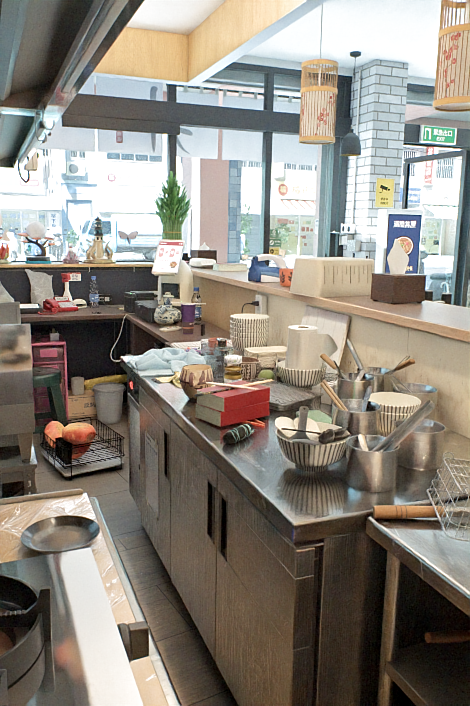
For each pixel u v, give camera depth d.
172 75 4.608
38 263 4.608
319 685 1.408
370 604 1.418
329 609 1.377
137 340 4.321
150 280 4.921
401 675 1.335
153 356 2.655
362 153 5.410
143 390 2.589
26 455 2.000
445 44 2.487
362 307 2.304
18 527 1.249
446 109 2.668
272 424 1.953
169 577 2.551
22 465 1.985
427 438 1.583
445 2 2.563
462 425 1.900
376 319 2.222
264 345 2.992
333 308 2.493
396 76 5.245
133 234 4.953
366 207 5.399
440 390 1.984
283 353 2.835
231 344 3.221
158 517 2.441
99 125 4.757
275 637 1.444
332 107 3.589
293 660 1.370
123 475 3.587
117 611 0.981
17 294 4.579
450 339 1.928
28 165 2.956
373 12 4.052
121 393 4.522
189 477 2.022
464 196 6.235
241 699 1.681
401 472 1.583
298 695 1.394
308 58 5.167
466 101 2.473
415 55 5.023
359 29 4.399
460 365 1.893
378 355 2.291
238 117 5.149
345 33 4.494
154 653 0.910
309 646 1.380
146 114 4.878
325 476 1.549
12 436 2.086
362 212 5.460
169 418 2.219
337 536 1.348
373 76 5.199
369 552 1.389
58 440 3.598
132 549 2.767
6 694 0.596
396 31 4.428
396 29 4.385
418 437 1.586
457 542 1.251
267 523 1.451
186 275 3.990
